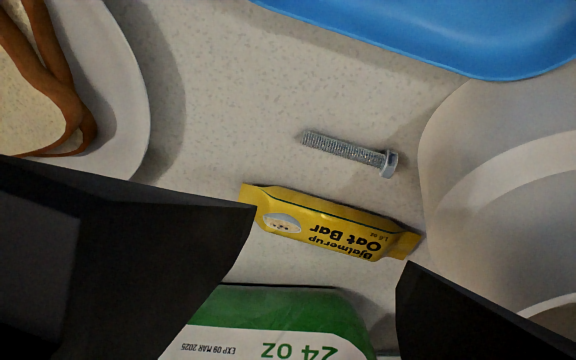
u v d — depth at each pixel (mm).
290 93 232
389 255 296
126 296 64
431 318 94
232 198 295
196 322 325
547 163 158
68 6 206
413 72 214
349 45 209
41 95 216
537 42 188
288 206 266
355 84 223
